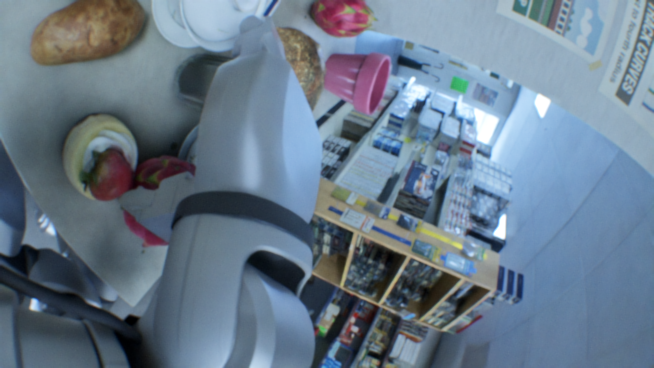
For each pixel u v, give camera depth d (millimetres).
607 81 387
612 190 1107
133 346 61
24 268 149
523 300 1830
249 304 70
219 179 93
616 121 421
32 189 121
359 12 384
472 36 532
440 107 3346
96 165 155
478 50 546
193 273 71
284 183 105
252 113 95
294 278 121
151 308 75
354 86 541
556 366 983
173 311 65
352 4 374
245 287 73
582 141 1653
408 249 1519
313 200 137
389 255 1983
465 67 4461
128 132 189
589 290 1041
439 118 3100
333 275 2195
